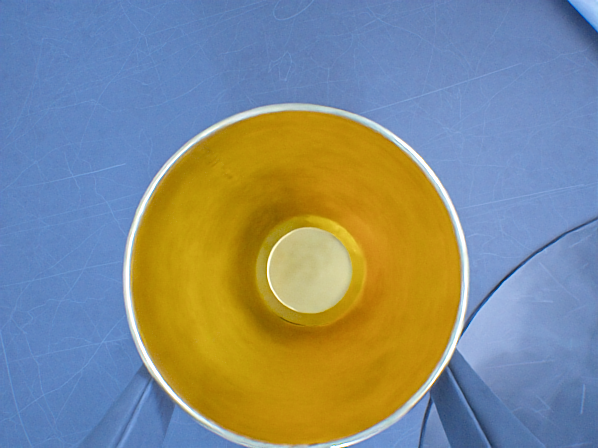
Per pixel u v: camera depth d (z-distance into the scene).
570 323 0.189
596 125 0.200
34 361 0.211
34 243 0.218
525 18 0.209
